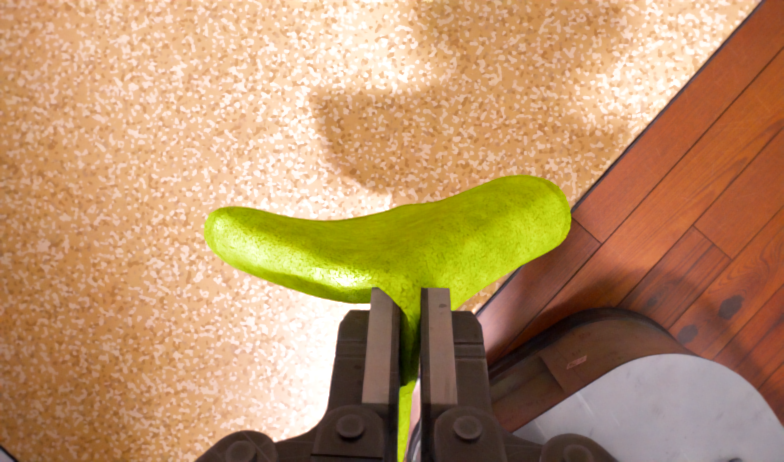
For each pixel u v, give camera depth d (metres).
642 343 0.820
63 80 0.333
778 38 1.018
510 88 0.325
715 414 0.744
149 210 0.334
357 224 0.228
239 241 0.182
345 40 0.327
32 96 0.334
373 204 0.329
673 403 0.746
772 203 1.027
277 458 0.113
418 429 1.036
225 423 0.336
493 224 0.185
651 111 0.323
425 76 0.326
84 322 0.337
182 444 0.337
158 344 0.336
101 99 0.333
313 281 0.166
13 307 0.338
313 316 0.332
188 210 0.333
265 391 0.335
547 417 0.752
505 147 0.326
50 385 0.339
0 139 0.336
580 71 0.323
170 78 0.331
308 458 0.119
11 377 0.340
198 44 0.330
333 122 0.329
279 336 0.334
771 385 1.036
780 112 1.022
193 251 0.334
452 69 0.326
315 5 0.327
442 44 0.325
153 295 0.335
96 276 0.336
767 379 1.036
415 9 0.325
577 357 0.862
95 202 0.335
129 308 0.336
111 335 0.337
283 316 0.333
